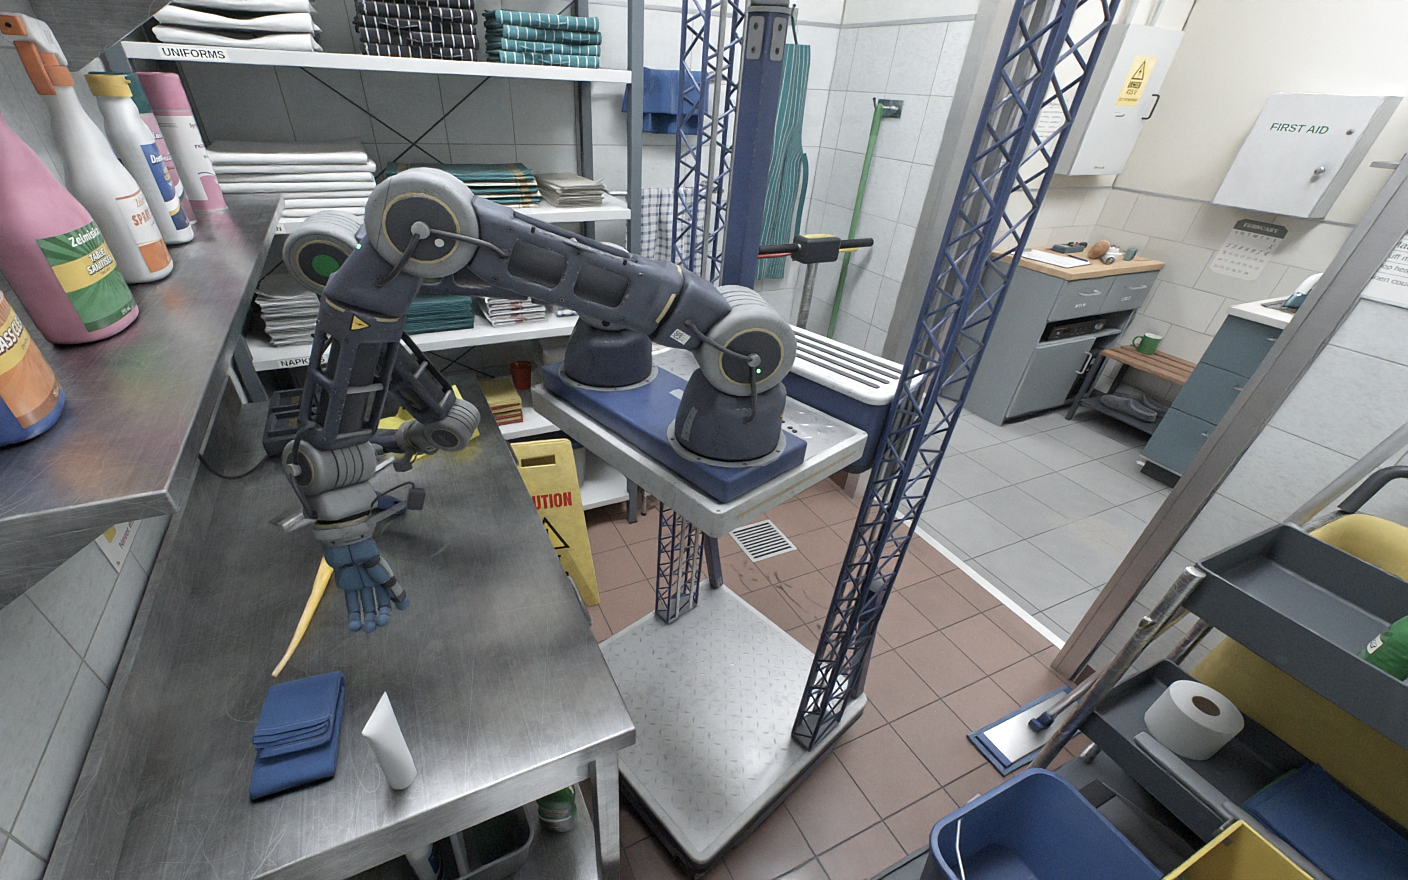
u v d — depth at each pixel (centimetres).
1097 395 347.2
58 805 56.6
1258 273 271.7
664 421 83.4
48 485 36.5
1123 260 298.6
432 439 96.6
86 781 58.0
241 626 84.0
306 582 91.6
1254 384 127.0
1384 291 108.1
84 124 62.6
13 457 38.9
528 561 97.8
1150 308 313.6
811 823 144.0
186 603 86.3
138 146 76.8
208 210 102.5
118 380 48.6
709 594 183.4
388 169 152.3
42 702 57.7
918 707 172.6
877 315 223.4
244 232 91.9
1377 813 96.8
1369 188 236.7
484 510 108.6
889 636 194.7
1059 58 61.7
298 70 155.8
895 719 169.0
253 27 118.6
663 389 92.1
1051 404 328.6
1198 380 253.9
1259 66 257.3
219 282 70.9
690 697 152.4
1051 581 220.4
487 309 175.5
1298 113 239.0
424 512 107.3
